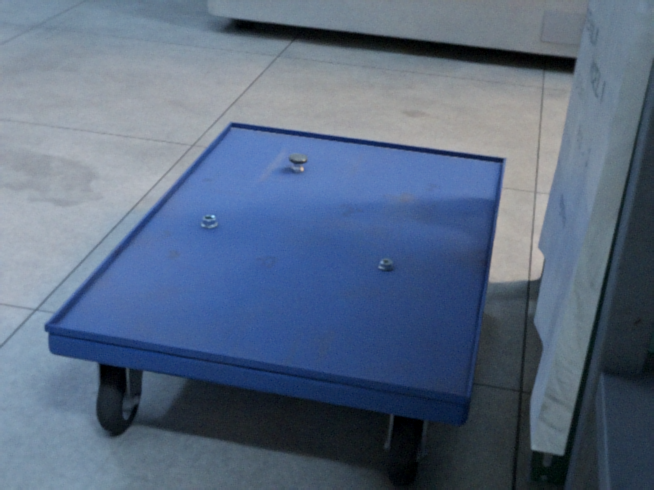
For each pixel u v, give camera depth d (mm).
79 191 1584
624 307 834
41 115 1877
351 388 927
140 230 1181
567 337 413
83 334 964
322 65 2272
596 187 385
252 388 950
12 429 1046
